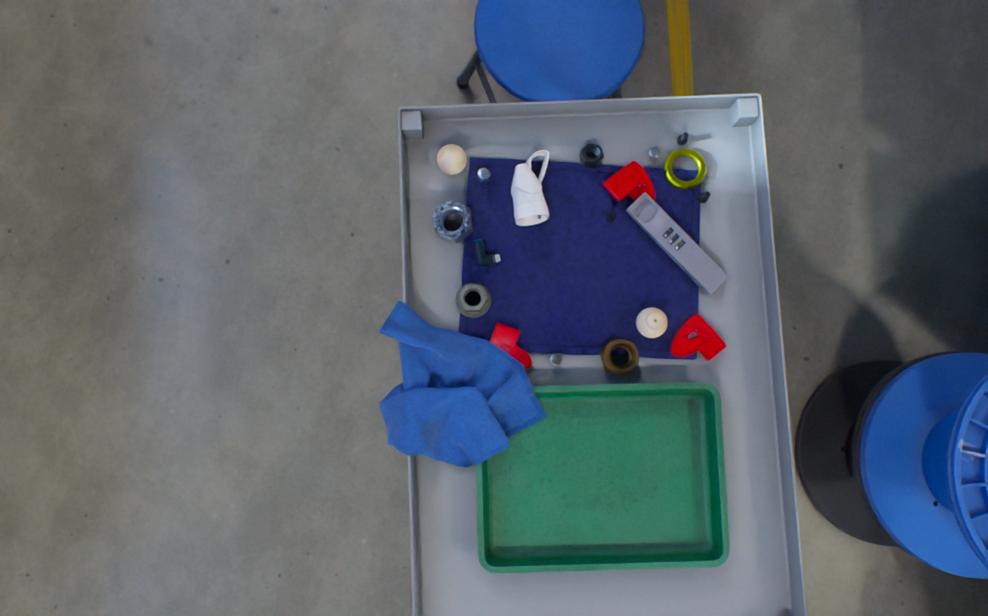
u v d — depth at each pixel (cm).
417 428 95.2
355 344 177.3
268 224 180.4
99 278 178.6
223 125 183.2
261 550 171.6
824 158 183.6
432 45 186.1
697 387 97.5
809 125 184.5
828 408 174.0
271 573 171.0
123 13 186.3
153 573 170.8
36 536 171.5
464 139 104.3
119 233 179.9
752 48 186.7
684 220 102.8
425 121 104.5
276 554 171.5
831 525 173.3
